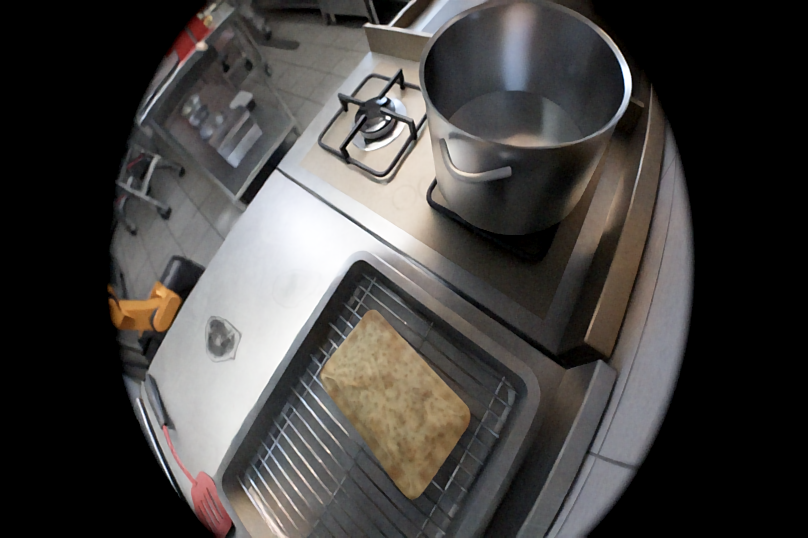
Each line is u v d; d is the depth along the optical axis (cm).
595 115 32.0
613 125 21.4
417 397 27.4
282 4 270.4
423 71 30.1
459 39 34.6
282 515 30.2
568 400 23.4
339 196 51.6
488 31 34.9
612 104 27.0
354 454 31.1
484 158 26.0
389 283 35.3
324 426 31.4
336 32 245.7
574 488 18.3
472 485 26.6
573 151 22.8
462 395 30.5
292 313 40.4
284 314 40.7
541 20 31.7
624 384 19.0
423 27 70.7
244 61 281.8
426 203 45.9
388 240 45.4
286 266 43.8
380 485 29.2
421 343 32.3
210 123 185.9
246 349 40.2
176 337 45.0
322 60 231.7
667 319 16.4
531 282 37.1
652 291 20.8
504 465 23.6
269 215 49.0
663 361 14.7
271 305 41.9
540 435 26.1
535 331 34.8
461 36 34.4
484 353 28.7
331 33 247.6
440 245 42.5
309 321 34.1
